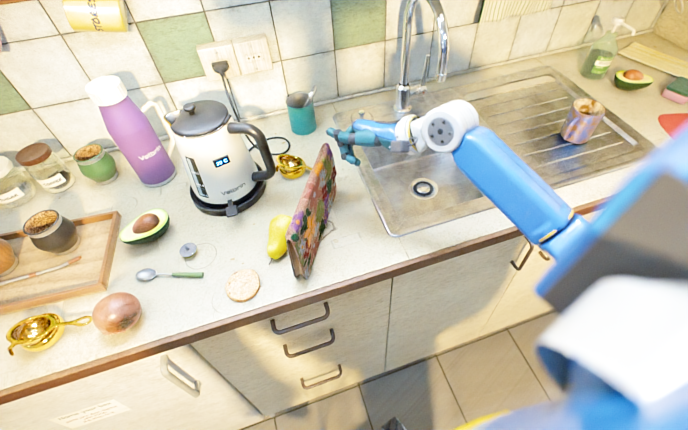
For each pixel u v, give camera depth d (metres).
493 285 1.093
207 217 0.867
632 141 0.995
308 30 0.967
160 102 0.978
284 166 0.901
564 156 0.970
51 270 0.776
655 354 0.145
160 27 0.852
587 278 0.212
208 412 1.103
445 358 1.513
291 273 0.765
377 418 1.382
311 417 1.390
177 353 0.784
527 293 1.259
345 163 0.971
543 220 0.514
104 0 0.719
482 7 1.083
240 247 0.810
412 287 0.915
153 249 0.813
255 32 0.928
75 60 0.846
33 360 0.666
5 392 0.632
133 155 0.851
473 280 1.013
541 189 0.524
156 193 0.921
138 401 0.891
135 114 0.808
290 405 1.300
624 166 0.930
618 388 0.155
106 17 0.728
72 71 0.860
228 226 0.848
